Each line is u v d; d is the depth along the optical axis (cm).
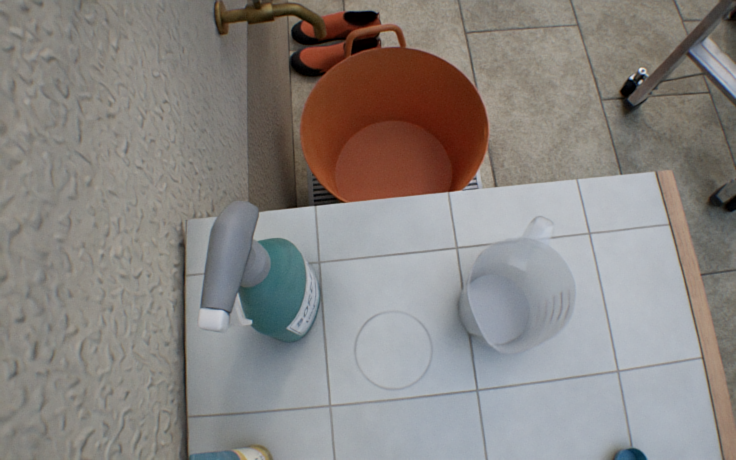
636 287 53.0
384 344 52.0
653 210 55.5
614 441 48.4
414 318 52.7
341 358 51.7
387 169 152.1
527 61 163.4
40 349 30.6
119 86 45.4
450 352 51.6
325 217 56.3
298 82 163.3
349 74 133.5
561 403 49.7
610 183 56.6
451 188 147.7
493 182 151.2
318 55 160.2
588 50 164.3
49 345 31.6
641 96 146.7
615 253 54.2
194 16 69.5
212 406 50.6
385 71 137.0
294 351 52.1
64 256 34.6
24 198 30.6
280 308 40.5
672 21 167.6
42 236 32.2
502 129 156.1
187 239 56.0
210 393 51.0
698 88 159.2
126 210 45.0
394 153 153.6
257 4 79.6
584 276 53.5
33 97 32.2
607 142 154.0
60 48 35.8
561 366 50.8
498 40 166.2
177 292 55.0
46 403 30.3
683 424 48.5
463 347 51.7
